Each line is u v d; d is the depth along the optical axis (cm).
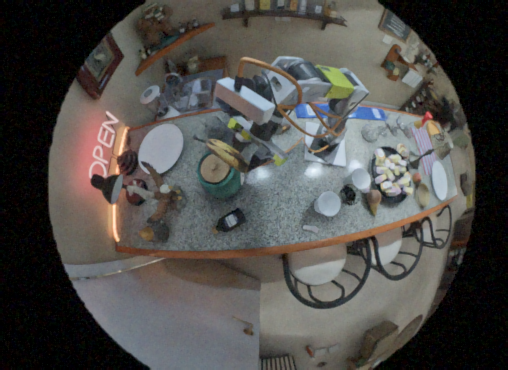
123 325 26.7
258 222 64.2
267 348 130.4
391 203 65.5
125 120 74.5
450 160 72.4
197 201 66.0
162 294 64.3
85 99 36.7
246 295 108.4
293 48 121.3
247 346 51.5
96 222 49.9
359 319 136.0
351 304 142.6
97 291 31.3
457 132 120.9
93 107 45.0
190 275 102.1
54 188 21.8
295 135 73.0
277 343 132.4
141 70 76.6
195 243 62.0
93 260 41.1
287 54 128.6
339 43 109.6
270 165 69.6
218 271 133.4
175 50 104.2
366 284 147.8
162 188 49.7
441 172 68.2
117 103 64.4
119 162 62.0
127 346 16.1
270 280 152.4
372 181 65.3
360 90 29.2
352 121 75.4
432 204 64.8
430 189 67.0
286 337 134.6
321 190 67.1
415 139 74.1
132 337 24.0
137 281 61.1
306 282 81.2
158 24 58.8
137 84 80.3
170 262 105.2
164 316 48.9
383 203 65.6
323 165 69.7
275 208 65.5
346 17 76.7
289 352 127.9
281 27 98.0
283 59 24.4
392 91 165.3
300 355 125.7
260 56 129.9
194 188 67.3
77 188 39.2
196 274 108.3
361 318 136.1
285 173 68.8
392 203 65.5
